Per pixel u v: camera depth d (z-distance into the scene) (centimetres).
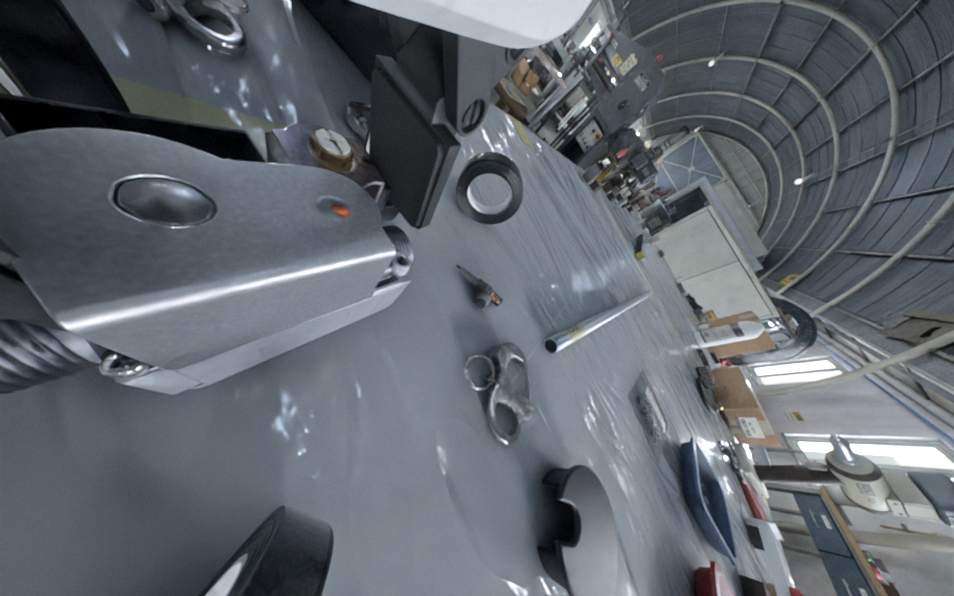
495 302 19.1
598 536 13.8
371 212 6.0
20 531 5.2
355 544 8.5
